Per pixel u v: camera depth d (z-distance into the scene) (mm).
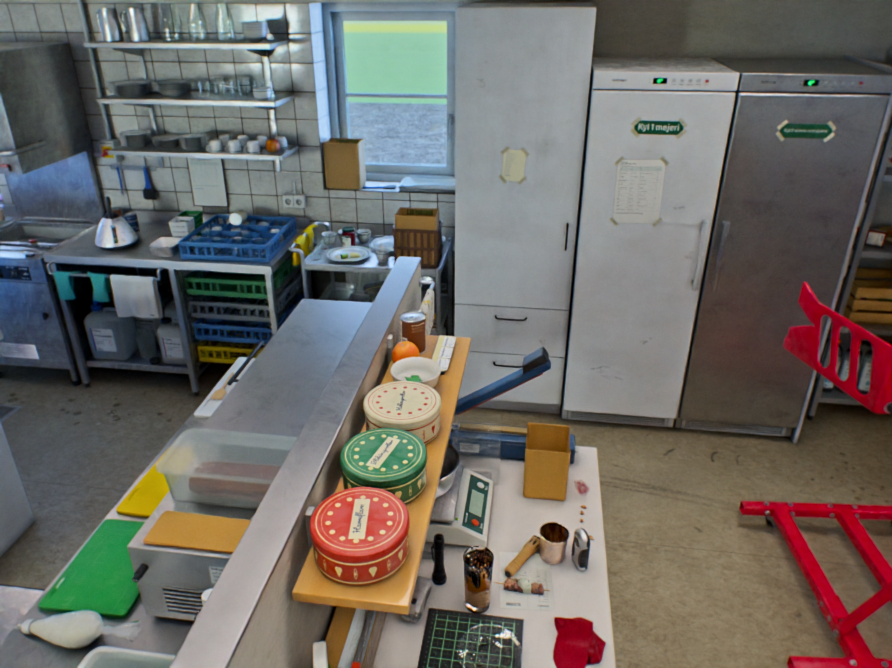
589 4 3213
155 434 3790
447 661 1493
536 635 1554
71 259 3813
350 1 3630
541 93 3121
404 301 2158
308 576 1242
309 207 4182
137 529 1844
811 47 3407
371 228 4183
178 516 1570
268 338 3962
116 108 4084
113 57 3950
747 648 2563
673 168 3123
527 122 3187
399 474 1374
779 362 3468
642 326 3491
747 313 3378
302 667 1346
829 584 2662
